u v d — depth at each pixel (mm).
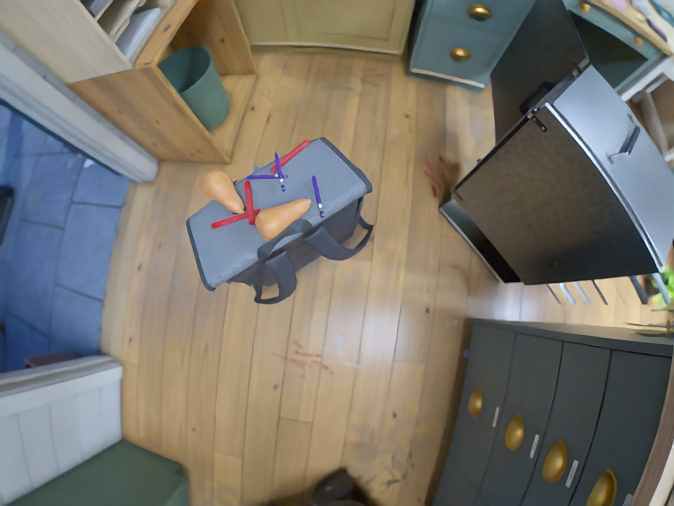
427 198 1107
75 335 1002
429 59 1041
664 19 502
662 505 122
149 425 942
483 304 1036
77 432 661
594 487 238
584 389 369
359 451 941
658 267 346
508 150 558
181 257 1068
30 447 427
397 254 1070
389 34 1038
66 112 566
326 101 1185
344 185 576
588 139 380
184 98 864
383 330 1023
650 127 1179
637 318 1007
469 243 1056
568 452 347
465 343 1011
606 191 387
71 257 1068
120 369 962
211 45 982
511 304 1034
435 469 921
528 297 1038
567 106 391
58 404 601
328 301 1041
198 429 948
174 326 1021
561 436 383
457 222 1071
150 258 1068
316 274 1058
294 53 1241
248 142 1151
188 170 1133
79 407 701
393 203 1103
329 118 1169
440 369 996
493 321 794
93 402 782
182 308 1034
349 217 735
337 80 1206
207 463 921
